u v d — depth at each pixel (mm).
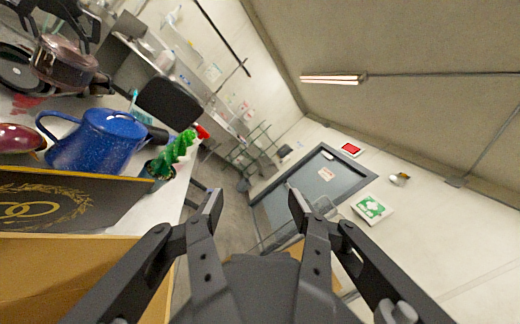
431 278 1050
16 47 359
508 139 855
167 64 1820
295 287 52
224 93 2552
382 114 1521
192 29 1962
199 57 2157
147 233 71
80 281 145
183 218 1472
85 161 350
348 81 1508
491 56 688
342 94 1824
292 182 2558
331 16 1190
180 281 1072
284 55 2302
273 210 2472
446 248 1082
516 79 678
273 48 2394
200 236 71
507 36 616
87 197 255
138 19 1590
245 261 61
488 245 981
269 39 2305
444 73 872
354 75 1385
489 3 595
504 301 849
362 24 1044
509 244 936
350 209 1643
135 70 2017
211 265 53
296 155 2761
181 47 2031
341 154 2120
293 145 2992
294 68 2347
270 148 3516
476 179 1178
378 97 1403
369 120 1766
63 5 271
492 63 700
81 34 310
